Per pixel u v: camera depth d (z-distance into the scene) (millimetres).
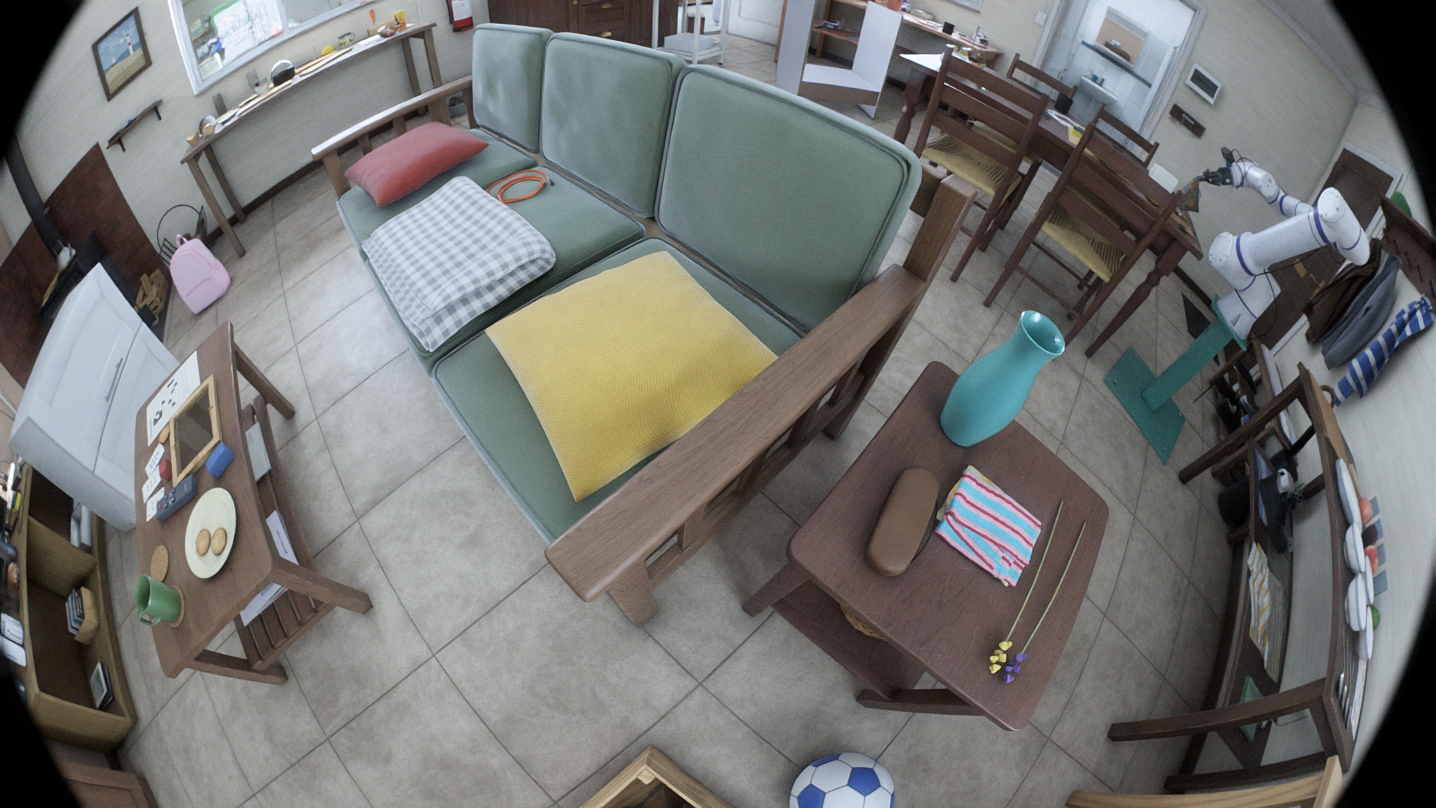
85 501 533
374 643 859
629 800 744
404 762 709
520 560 1033
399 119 1213
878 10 2187
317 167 2128
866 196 657
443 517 1067
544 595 994
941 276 1740
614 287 782
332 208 1831
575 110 999
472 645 905
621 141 954
